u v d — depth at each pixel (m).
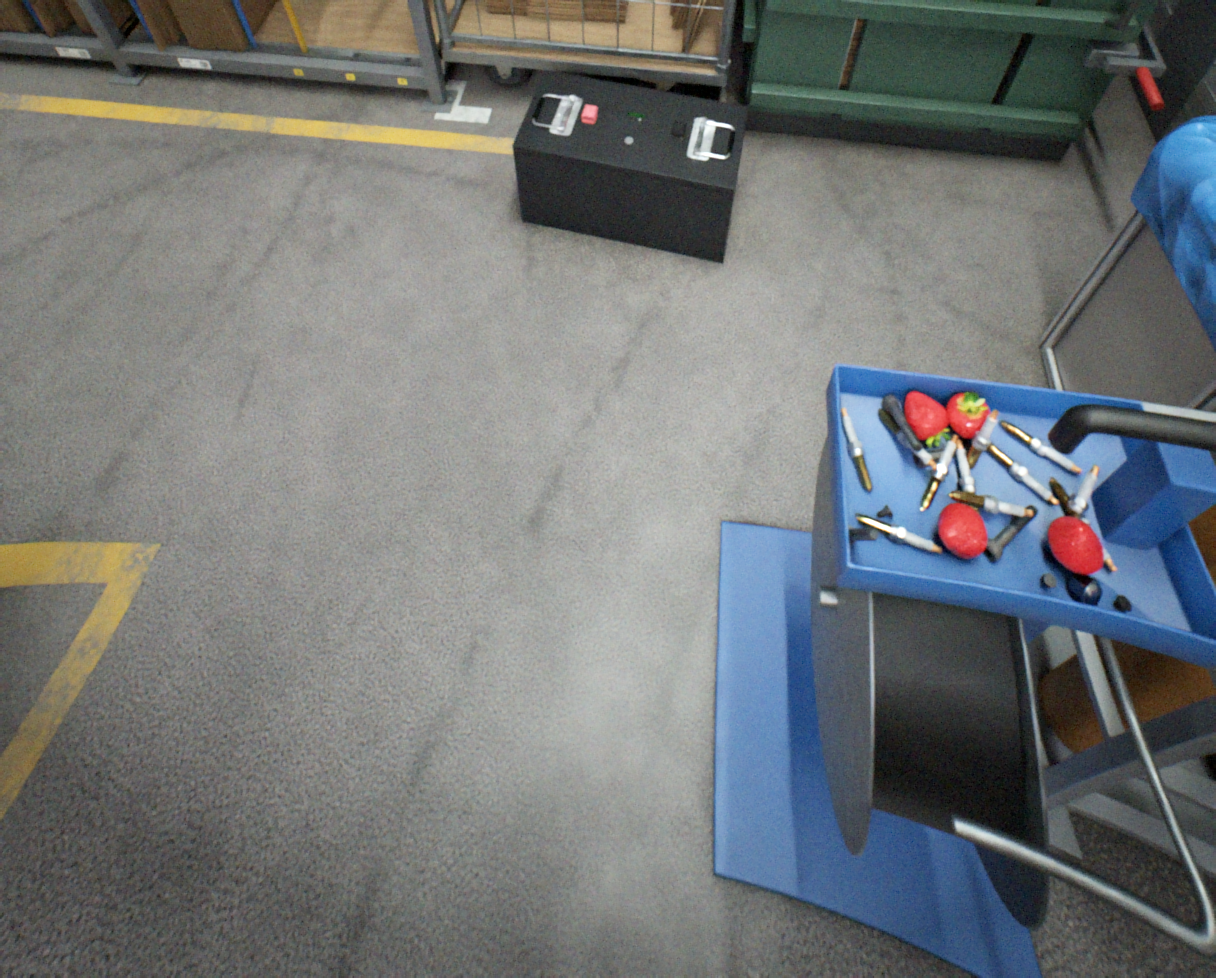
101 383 1.715
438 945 1.234
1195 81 2.067
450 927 1.241
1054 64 1.907
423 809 1.298
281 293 1.856
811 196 2.064
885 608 0.964
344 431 1.653
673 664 1.405
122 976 1.254
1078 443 0.711
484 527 1.539
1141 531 0.790
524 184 1.887
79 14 2.206
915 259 1.948
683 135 1.808
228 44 2.201
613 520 1.550
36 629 1.457
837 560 0.786
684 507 1.568
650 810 1.296
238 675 1.399
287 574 1.486
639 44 2.146
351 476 1.596
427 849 1.277
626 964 1.224
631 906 1.247
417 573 1.487
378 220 1.992
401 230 1.973
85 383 1.716
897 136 2.158
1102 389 1.557
